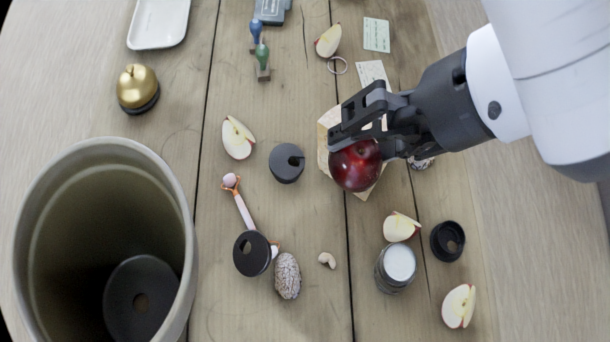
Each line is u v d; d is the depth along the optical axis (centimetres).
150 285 56.3
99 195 48.6
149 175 46.2
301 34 81.2
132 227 54.1
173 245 52.5
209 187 65.3
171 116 70.8
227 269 59.6
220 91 73.8
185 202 40.8
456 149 34.7
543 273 157.9
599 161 16.8
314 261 61.1
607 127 15.8
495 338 56.8
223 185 65.6
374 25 83.7
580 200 175.4
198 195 64.5
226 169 66.9
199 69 75.8
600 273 158.0
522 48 18.4
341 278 60.2
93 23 206.7
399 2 88.0
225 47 78.6
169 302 55.6
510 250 162.2
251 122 71.2
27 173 162.6
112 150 44.3
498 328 57.6
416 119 35.9
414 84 77.5
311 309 57.9
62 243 46.5
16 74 189.4
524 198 173.8
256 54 70.8
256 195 65.2
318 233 63.1
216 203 64.1
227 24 81.5
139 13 80.4
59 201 44.6
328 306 58.2
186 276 37.5
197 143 68.6
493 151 183.9
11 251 36.0
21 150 167.7
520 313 149.9
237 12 83.2
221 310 56.9
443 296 59.7
